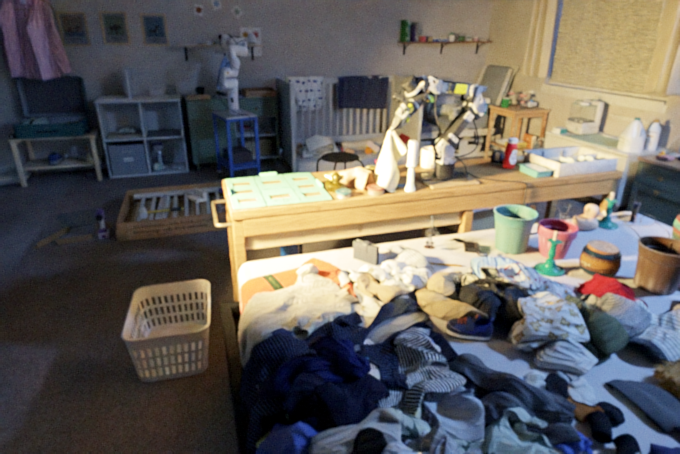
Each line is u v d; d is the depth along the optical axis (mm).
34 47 4107
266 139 5303
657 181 3367
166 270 2900
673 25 3542
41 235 3379
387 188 2006
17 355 2152
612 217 2197
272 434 932
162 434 1736
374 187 2004
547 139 4313
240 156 4365
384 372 1099
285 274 1663
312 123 5484
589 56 4425
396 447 832
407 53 5520
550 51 4828
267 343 1241
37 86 4519
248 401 1220
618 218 2186
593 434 1000
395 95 1992
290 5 4951
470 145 5452
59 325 2366
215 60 4927
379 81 5380
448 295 1490
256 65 5066
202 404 1873
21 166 4338
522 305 1306
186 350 2178
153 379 1987
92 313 2464
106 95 4650
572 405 1079
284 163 5199
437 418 961
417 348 1203
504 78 5327
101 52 4598
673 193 3257
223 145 4841
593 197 4188
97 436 1728
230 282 2766
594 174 2294
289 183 2124
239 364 1557
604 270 1632
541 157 2328
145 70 4767
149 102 4861
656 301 1524
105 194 4209
